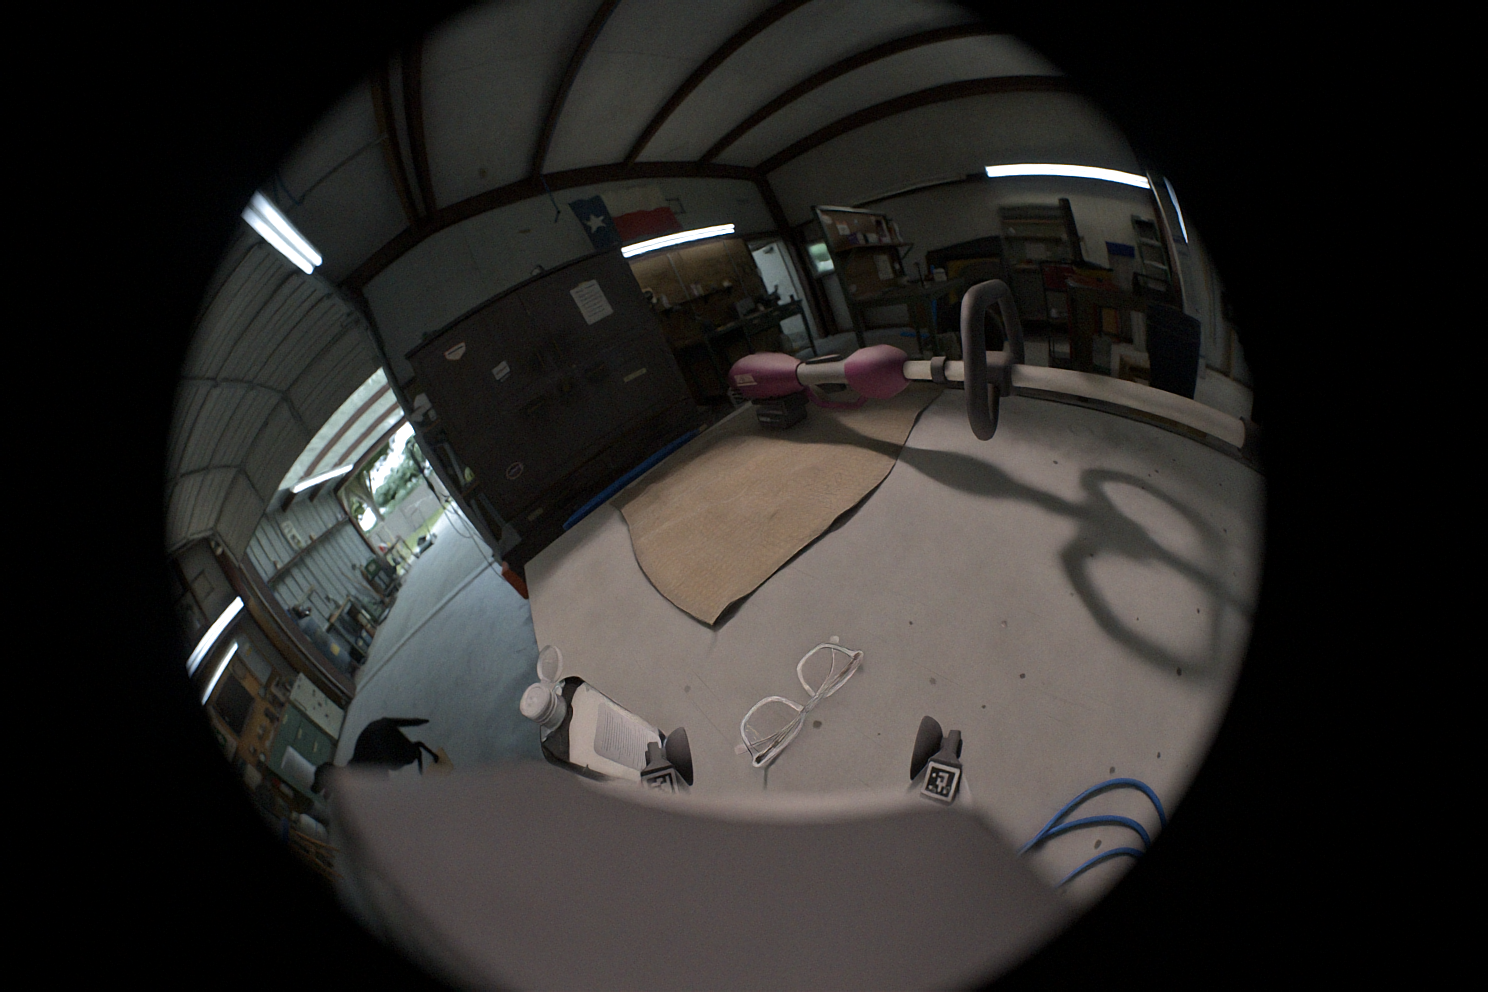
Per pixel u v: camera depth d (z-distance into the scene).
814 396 0.604
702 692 0.298
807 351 4.830
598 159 2.289
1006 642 0.191
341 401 1.555
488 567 2.979
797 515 0.445
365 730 0.639
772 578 0.392
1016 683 0.159
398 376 2.102
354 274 1.229
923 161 1.957
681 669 0.331
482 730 1.166
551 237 2.619
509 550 1.287
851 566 0.353
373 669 2.218
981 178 1.508
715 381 4.203
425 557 5.435
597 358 1.343
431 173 1.003
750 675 0.295
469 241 2.065
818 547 0.401
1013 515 0.282
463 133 0.782
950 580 0.273
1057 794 0.063
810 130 2.397
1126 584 0.126
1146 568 0.111
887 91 1.158
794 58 0.862
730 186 3.610
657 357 1.511
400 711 1.433
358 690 1.924
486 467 1.167
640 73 0.957
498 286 2.493
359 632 3.042
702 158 2.980
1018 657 0.174
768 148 2.930
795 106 1.797
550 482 1.359
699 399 4.133
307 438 1.319
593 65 0.687
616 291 1.294
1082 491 0.233
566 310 1.193
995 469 0.350
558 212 2.363
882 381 0.403
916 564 0.311
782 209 4.145
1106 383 0.131
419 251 1.734
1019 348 0.270
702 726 0.265
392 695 1.646
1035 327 2.410
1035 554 0.231
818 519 0.428
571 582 0.570
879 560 0.341
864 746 0.192
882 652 0.254
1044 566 0.214
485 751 1.041
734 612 0.372
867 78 0.999
